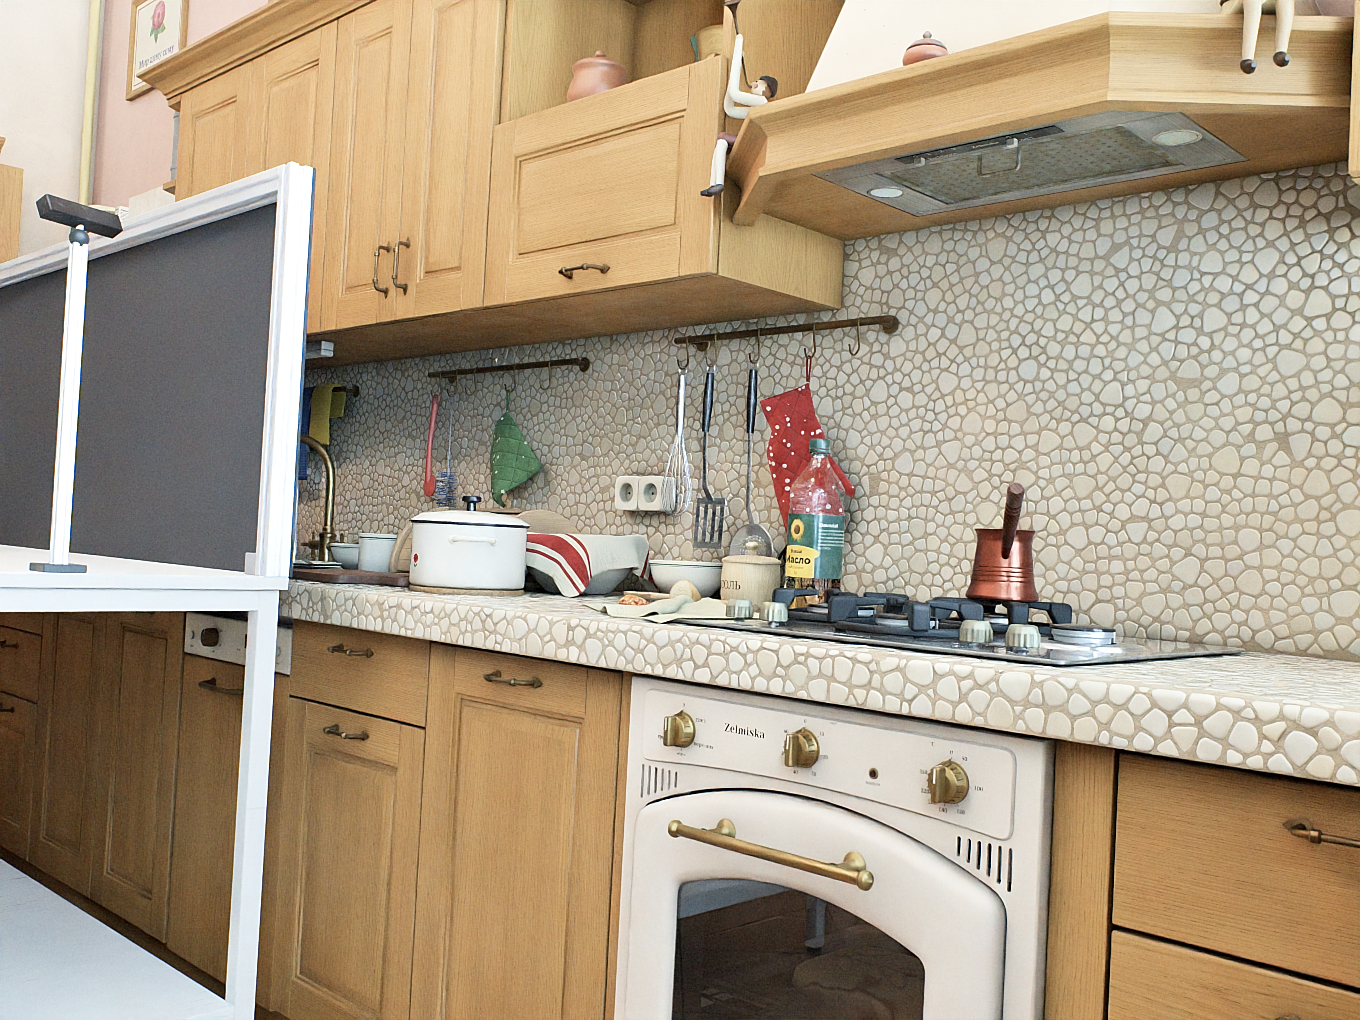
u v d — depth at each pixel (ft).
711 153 6.493
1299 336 5.499
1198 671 4.304
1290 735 3.496
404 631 6.529
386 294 8.548
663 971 5.102
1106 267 6.139
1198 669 4.404
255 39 9.936
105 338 8.641
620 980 5.374
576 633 5.591
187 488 7.624
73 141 15.192
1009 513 5.258
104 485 8.517
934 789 4.220
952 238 6.758
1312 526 5.417
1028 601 5.640
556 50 8.105
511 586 7.066
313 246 9.283
